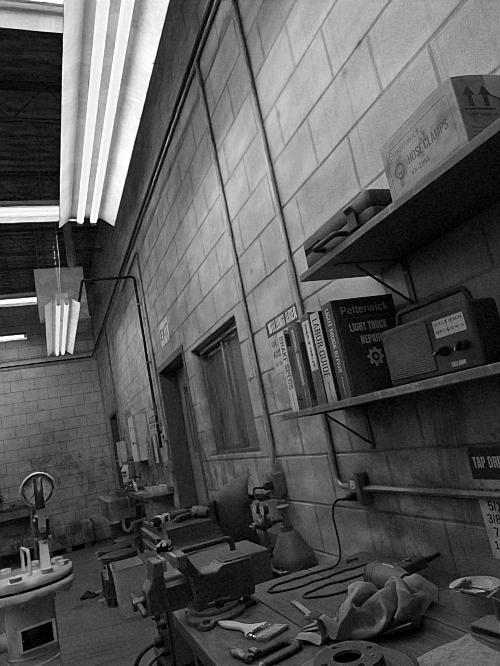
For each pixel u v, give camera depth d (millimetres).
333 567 1724
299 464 2329
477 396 1324
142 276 5117
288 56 2012
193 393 3852
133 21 1817
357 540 1945
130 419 5886
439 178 1001
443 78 1311
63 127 2234
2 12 2683
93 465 9622
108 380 8783
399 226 1230
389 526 1745
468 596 1166
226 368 3318
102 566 5117
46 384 9677
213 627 1395
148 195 4378
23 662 1434
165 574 1836
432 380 1102
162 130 3822
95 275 8803
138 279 5324
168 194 3873
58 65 4537
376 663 947
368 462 1818
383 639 1130
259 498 2446
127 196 5364
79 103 2175
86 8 1728
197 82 3005
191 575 1459
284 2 1993
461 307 1134
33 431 9416
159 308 4583
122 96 2184
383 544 1789
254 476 2870
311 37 1846
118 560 5048
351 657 1051
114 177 2766
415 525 1616
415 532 1620
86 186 2745
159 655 1786
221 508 2424
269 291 2414
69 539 8738
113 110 2186
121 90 2148
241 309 2766
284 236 2175
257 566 1908
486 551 1356
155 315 4764
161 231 4197
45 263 8778
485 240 1250
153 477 5825
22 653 1412
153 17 1777
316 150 1900
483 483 1334
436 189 1052
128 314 6143
